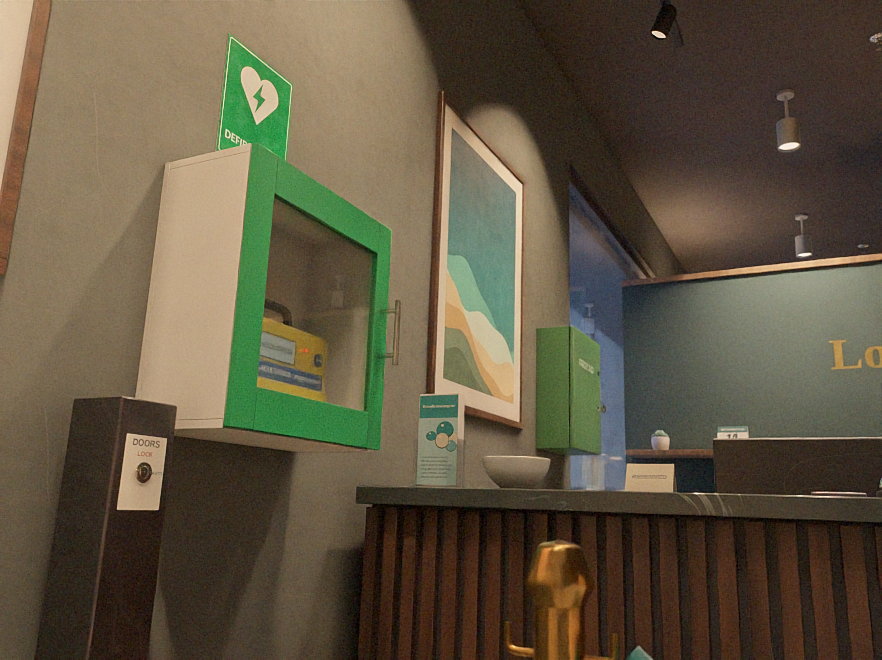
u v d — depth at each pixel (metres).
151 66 1.298
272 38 1.600
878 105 3.691
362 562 1.753
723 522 1.369
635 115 3.850
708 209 4.985
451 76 2.395
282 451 1.529
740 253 5.784
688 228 5.322
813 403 3.478
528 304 2.869
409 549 1.642
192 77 1.383
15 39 1.069
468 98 2.503
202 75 1.406
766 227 5.257
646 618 1.393
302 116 1.673
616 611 1.419
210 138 1.412
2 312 1.032
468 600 1.556
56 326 1.102
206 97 1.411
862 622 1.243
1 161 1.037
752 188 4.649
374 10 1.992
